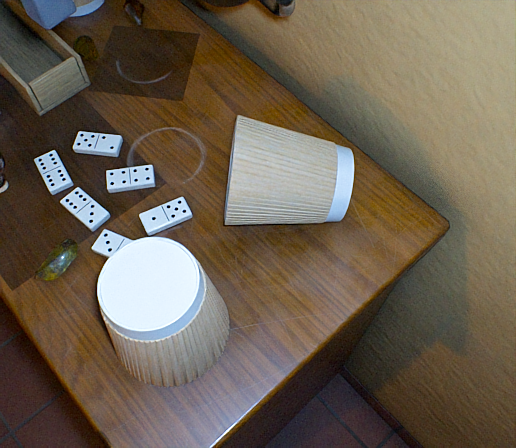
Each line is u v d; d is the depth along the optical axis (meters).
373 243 0.497
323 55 0.542
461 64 0.413
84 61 0.607
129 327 0.340
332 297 0.470
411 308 0.745
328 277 0.479
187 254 0.368
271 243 0.495
